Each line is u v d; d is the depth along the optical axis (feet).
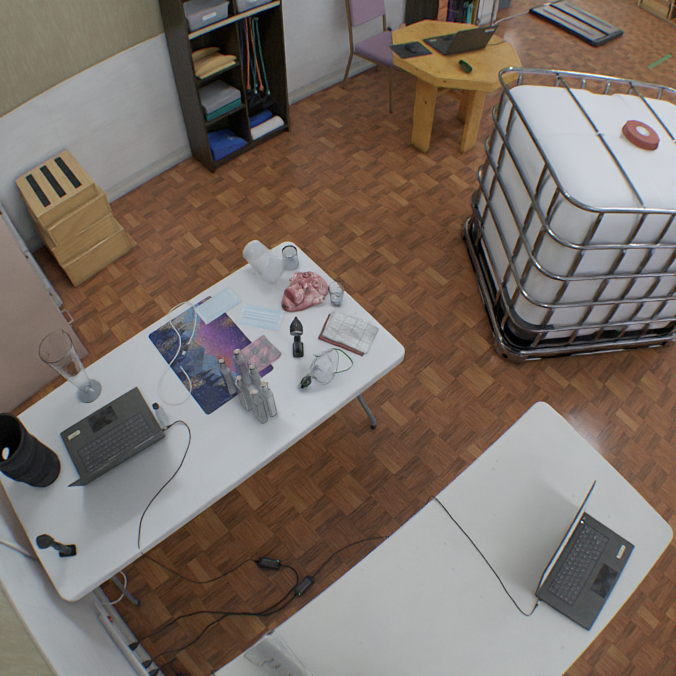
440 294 10.421
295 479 8.579
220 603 7.562
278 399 6.656
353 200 11.750
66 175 9.569
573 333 8.998
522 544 5.686
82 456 6.199
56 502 5.946
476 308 10.250
